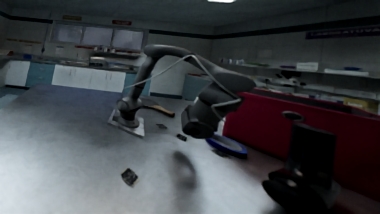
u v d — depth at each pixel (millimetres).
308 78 1653
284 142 396
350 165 320
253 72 2185
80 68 2431
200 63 340
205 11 2205
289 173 283
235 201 261
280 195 244
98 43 3212
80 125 469
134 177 287
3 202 219
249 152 418
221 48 2768
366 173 306
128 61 3037
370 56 1324
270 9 1887
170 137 454
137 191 260
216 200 259
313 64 1506
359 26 1407
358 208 273
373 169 302
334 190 263
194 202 251
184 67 2988
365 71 1224
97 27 3232
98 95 821
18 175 267
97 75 2414
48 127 438
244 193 279
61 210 216
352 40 1429
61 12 3148
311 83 1601
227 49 2649
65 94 776
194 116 371
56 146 357
